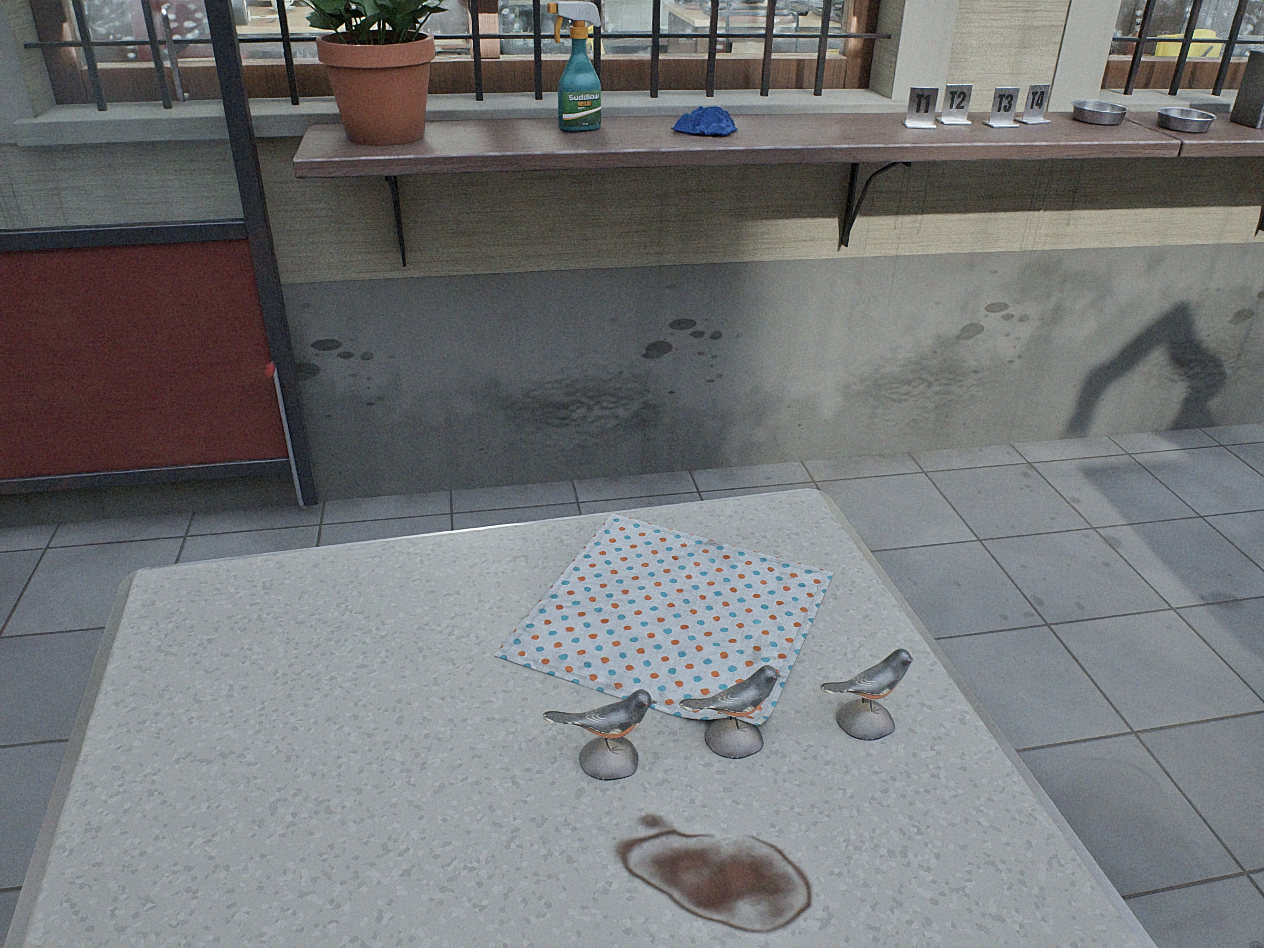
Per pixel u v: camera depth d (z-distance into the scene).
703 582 0.913
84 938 0.594
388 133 1.670
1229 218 2.371
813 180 2.117
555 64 2.000
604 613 0.872
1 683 1.765
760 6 4.551
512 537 0.969
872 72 2.126
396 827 0.673
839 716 0.767
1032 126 1.950
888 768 0.728
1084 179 2.239
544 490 2.366
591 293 2.156
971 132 1.884
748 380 2.352
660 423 2.369
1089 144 1.855
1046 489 2.422
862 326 2.332
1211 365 2.604
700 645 0.835
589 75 1.755
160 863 0.642
